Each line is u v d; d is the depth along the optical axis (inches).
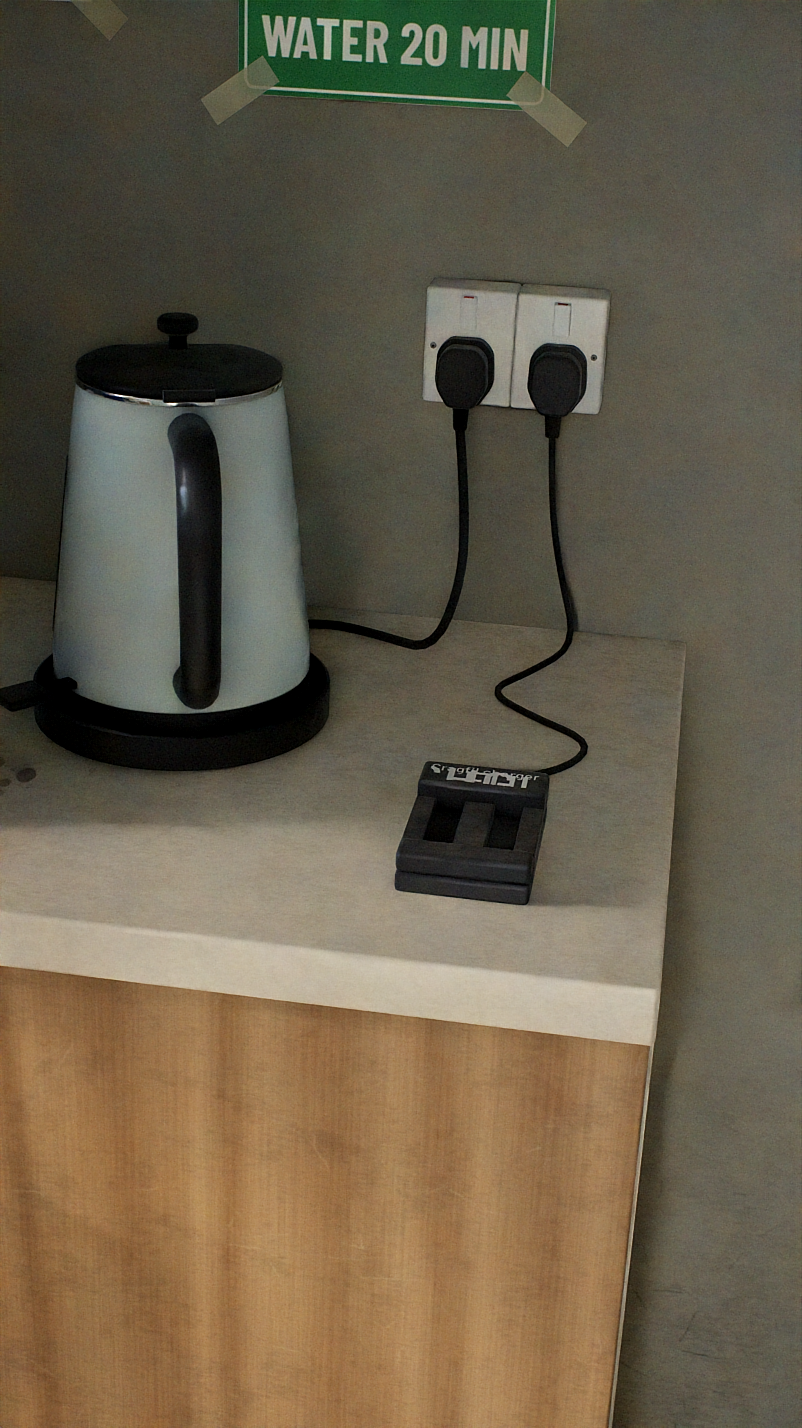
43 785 42.35
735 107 46.30
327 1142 38.66
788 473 49.68
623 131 46.94
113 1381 42.20
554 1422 40.65
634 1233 60.13
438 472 51.18
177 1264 40.57
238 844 40.20
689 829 54.21
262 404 41.96
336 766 43.84
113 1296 41.21
